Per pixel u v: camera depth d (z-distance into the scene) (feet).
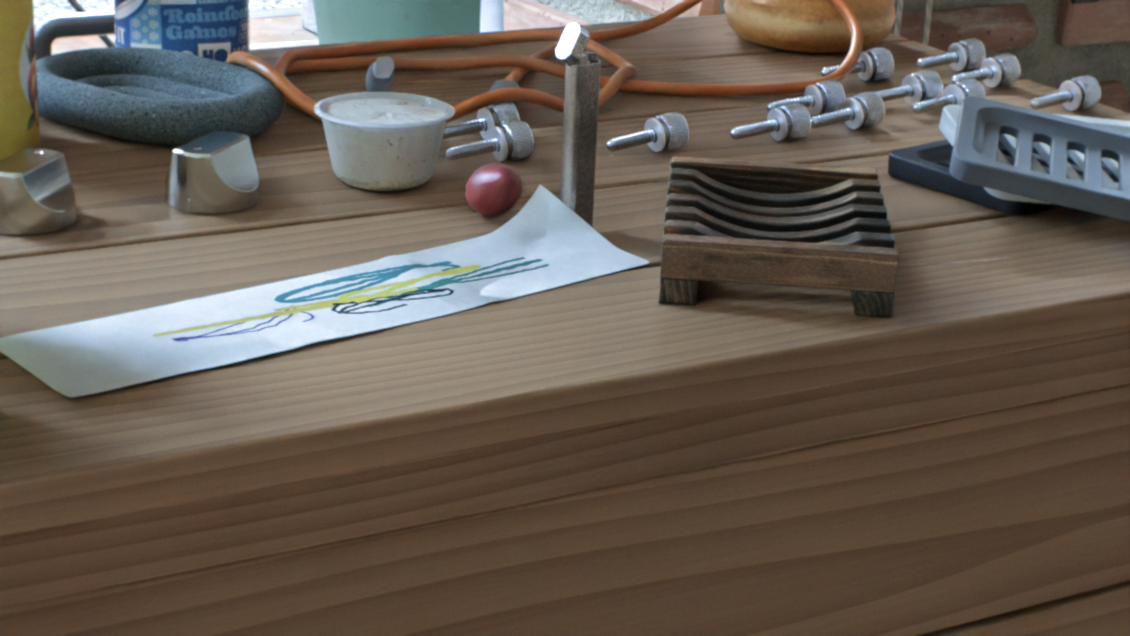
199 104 3.087
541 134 3.283
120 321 2.400
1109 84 4.995
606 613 2.483
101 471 2.024
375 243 2.722
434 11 6.340
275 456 2.116
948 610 2.782
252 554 2.186
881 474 2.636
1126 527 2.909
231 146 2.835
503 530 2.366
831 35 3.863
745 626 2.605
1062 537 2.849
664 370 2.336
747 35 3.941
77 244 2.664
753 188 2.864
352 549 2.271
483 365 2.323
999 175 2.845
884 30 3.929
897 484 2.657
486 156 3.146
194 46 3.466
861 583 2.683
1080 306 2.632
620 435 2.380
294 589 2.250
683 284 2.535
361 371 2.290
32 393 2.189
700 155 3.206
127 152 3.081
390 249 2.701
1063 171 2.919
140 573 2.127
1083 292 2.658
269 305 2.473
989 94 3.677
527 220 2.778
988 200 2.994
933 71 3.570
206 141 2.842
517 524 2.373
